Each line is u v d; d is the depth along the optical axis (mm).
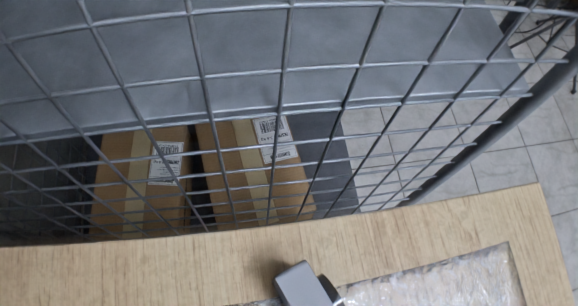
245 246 246
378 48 328
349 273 243
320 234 253
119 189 840
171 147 895
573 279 1137
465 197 274
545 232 266
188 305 226
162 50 307
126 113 279
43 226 804
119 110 280
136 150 883
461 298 240
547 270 252
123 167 863
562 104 1477
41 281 220
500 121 390
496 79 327
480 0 375
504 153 1336
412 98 313
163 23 320
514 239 262
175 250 240
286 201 896
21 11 318
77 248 233
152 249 238
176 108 285
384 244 254
